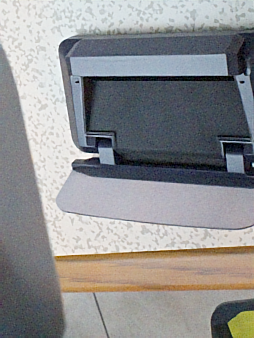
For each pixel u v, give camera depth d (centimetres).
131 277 54.3
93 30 51.0
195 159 48.4
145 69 46.3
